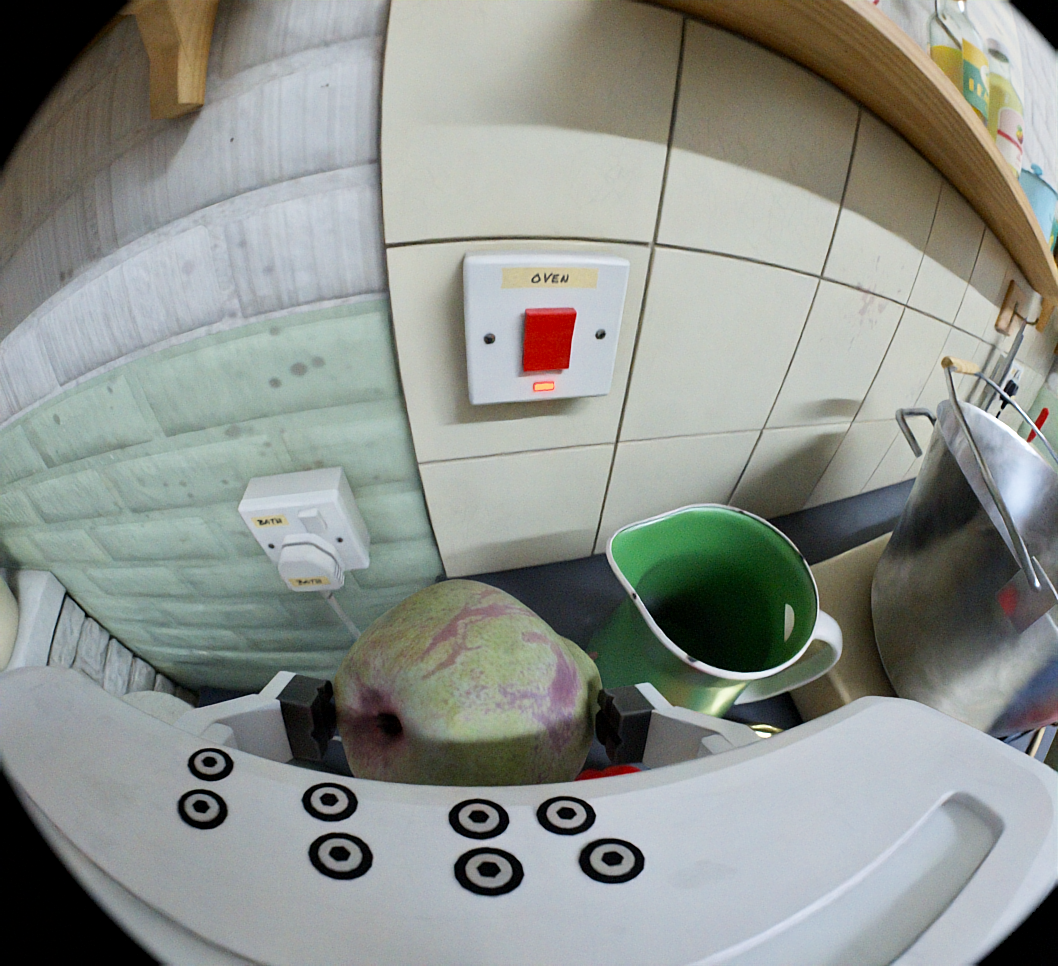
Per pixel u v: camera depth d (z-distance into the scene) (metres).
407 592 0.397
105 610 0.279
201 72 0.056
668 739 0.081
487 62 0.116
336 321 0.198
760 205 0.198
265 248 0.152
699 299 0.238
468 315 0.186
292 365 0.205
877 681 0.229
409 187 0.153
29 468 0.121
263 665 0.451
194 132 0.085
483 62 0.116
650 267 0.218
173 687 0.436
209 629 0.364
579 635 0.345
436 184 0.156
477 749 0.067
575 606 0.368
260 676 0.478
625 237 0.200
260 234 0.146
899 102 0.108
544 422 0.277
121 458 0.185
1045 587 0.083
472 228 0.177
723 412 0.316
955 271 0.260
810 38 0.089
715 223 0.203
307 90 0.102
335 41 0.088
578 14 0.103
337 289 0.185
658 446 0.324
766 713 0.288
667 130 0.158
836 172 0.183
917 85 0.076
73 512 0.179
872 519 0.486
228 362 0.185
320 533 0.254
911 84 0.079
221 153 0.103
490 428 0.268
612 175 0.173
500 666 0.079
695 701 0.181
